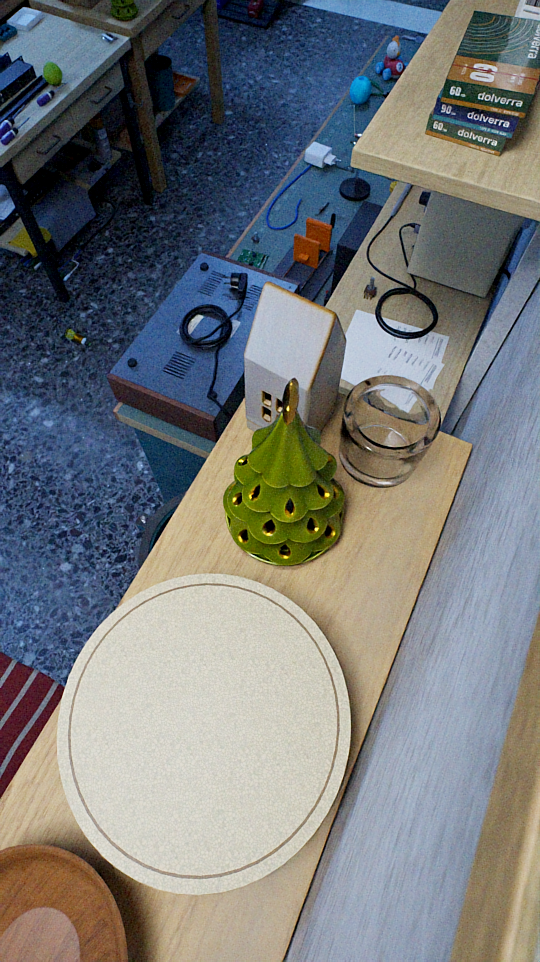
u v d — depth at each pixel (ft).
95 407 7.646
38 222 8.166
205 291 4.394
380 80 6.001
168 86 9.344
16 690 5.955
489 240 2.511
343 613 1.631
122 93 7.917
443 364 2.615
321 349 1.431
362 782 1.283
